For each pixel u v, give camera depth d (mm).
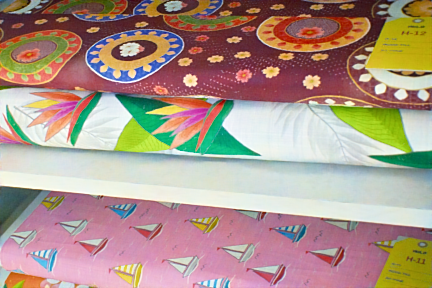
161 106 598
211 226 767
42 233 800
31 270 781
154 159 623
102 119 611
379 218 532
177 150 597
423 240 698
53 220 818
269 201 559
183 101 596
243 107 575
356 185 550
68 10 719
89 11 708
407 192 534
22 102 644
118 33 647
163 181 593
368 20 591
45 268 771
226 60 570
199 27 631
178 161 615
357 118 541
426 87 502
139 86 589
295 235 734
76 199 846
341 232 728
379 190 541
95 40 642
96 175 615
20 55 641
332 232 730
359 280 668
